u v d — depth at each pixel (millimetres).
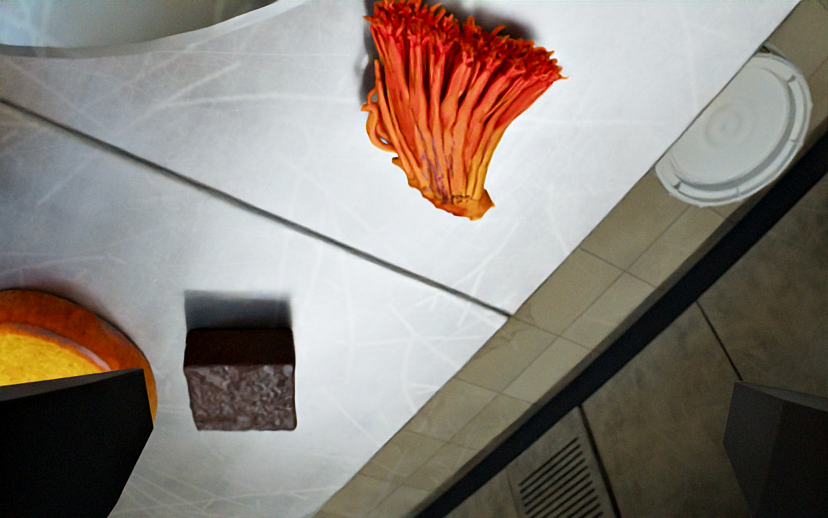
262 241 341
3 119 277
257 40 275
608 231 1590
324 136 308
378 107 285
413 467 2105
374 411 439
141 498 474
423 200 339
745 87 1100
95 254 331
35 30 243
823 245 1348
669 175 1173
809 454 71
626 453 1604
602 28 292
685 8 289
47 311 335
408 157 291
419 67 261
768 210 1561
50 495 73
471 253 365
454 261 367
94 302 350
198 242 336
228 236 336
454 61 277
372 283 369
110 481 85
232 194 321
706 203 1211
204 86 284
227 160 309
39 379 351
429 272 369
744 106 1123
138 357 374
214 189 318
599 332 1815
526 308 1715
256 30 272
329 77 290
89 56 251
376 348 401
